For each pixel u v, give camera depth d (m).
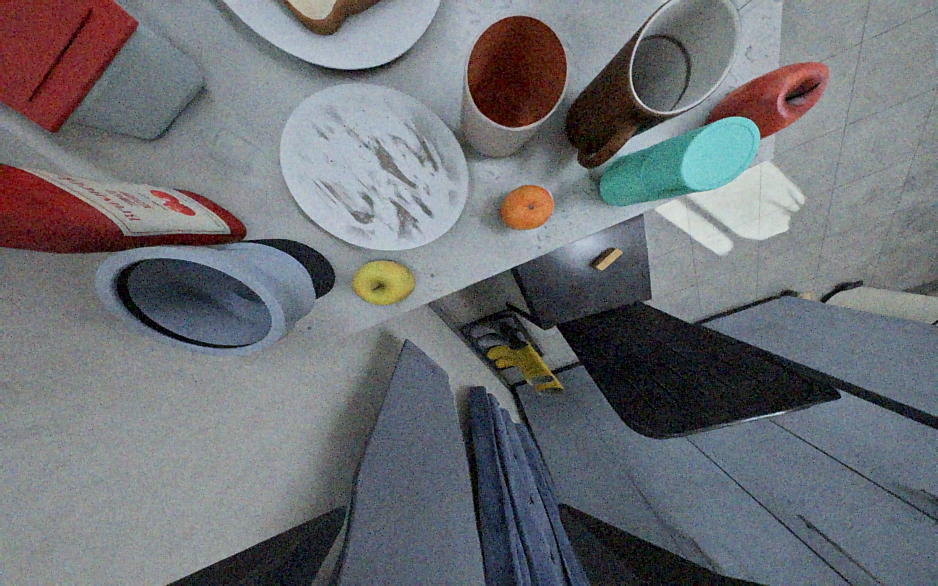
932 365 0.750
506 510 0.402
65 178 0.155
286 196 0.251
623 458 0.872
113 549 0.147
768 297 1.276
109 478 0.161
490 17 0.193
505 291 1.138
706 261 1.129
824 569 0.525
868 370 0.805
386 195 0.252
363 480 0.221
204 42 0.189
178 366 0.225
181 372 0.224
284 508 0.228
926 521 0.526
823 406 0.770
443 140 0.223
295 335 0.360
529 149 0.244
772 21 0.206
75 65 0.149
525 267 0.624
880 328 0.903
